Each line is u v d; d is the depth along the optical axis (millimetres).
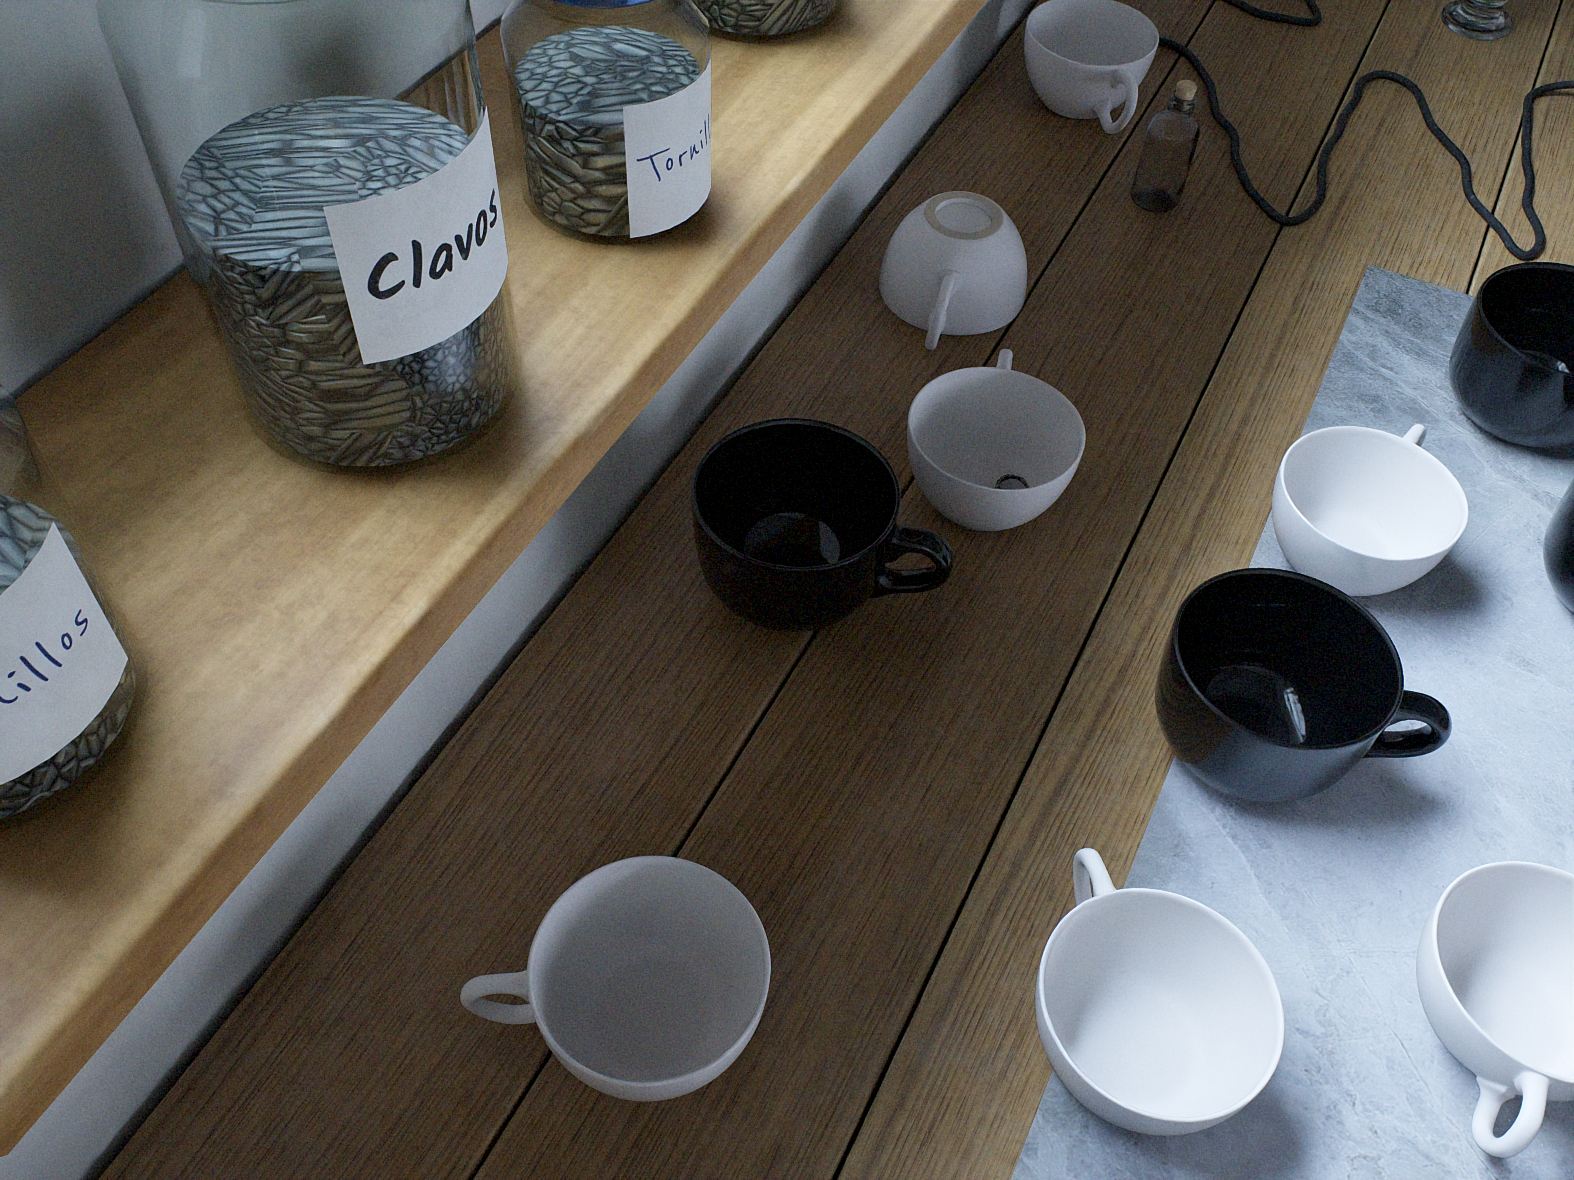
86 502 406
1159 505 923
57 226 425
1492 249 1115
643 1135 654
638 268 485
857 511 857
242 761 354
